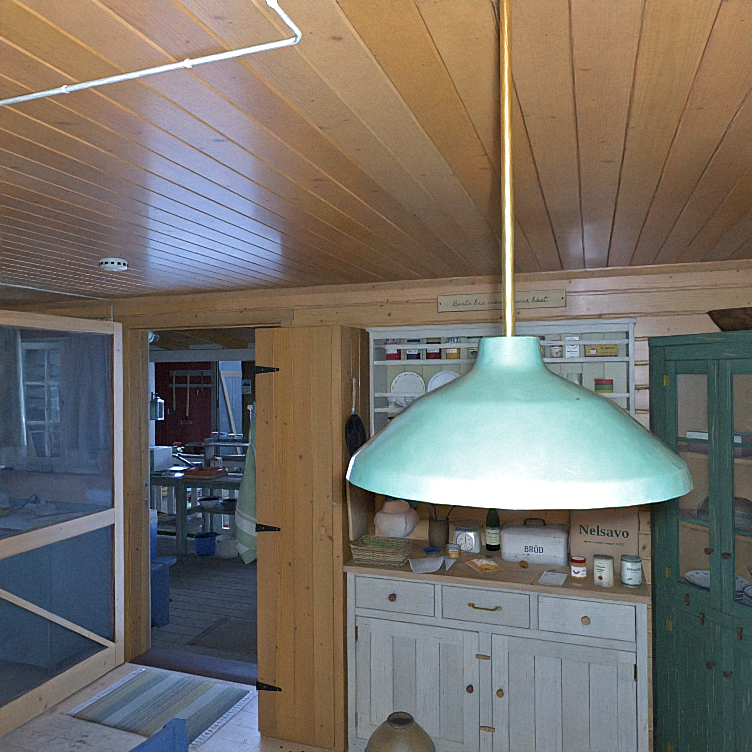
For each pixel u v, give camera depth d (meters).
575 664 2.365
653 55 0.913
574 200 1.673
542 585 2.390
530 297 2.879
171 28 0.831
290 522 2.808
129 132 1.183
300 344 2.794
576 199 1.664
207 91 1.015
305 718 2.780
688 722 2.390
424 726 2.564
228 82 0.985
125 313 3.682
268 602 2.845
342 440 2.737
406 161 1.357
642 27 0.845
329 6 0.785
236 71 0.950
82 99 1.041
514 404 0.511
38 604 3.332
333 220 1.867
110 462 3.549
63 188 1.530
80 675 3.304
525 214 1.817
